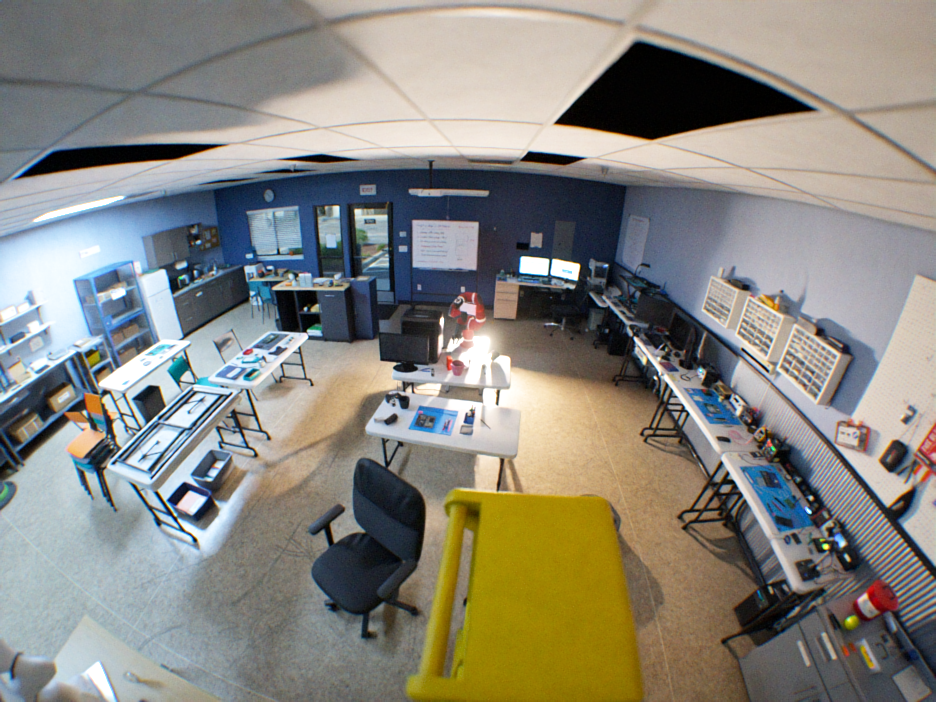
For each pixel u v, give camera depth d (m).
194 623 1.561
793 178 1.157
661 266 4.298
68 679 0.578
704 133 0.996
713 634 1.560
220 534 2.255
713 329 3.086
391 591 1.460
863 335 1.255
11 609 0.987
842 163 0.637
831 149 0.584
